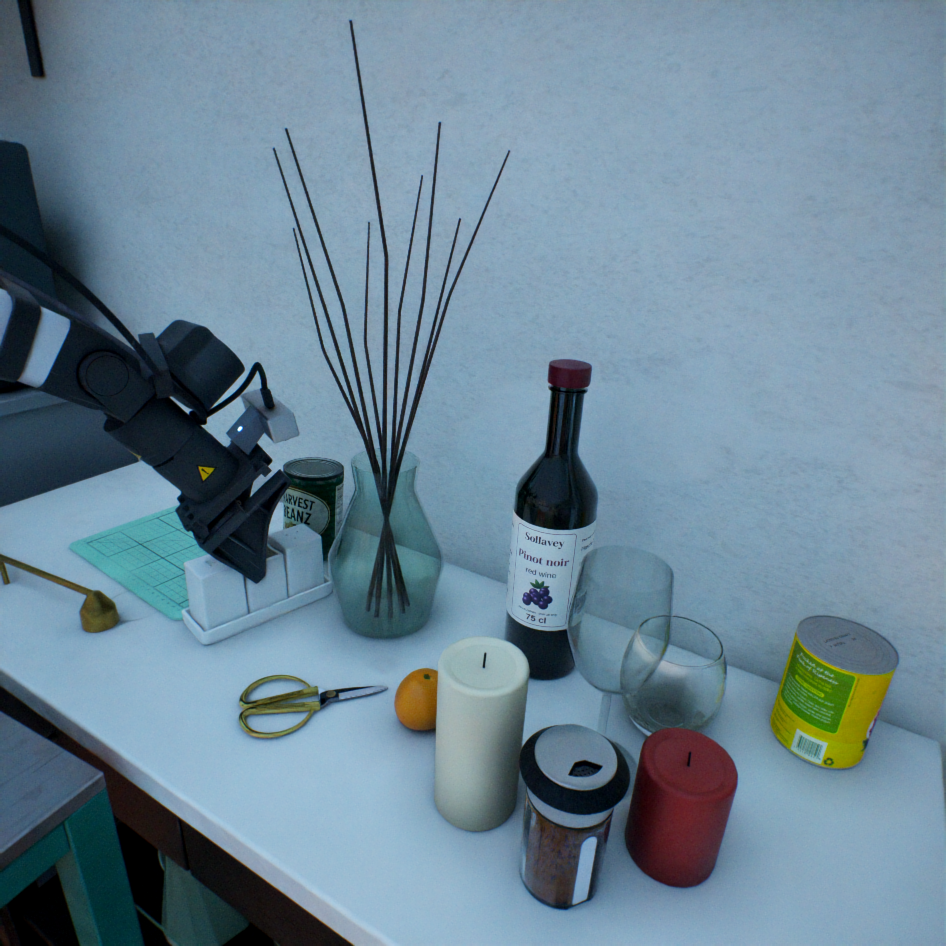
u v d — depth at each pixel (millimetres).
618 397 662
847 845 487
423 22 642
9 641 647
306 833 474
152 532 848
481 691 433
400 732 565
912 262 505
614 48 563
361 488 892
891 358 532
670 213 582
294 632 682
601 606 753
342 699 594
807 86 504
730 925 429
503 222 665
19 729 547
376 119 702
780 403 586
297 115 752
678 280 597
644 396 648
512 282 681
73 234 1041
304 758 535
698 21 526
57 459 1029
